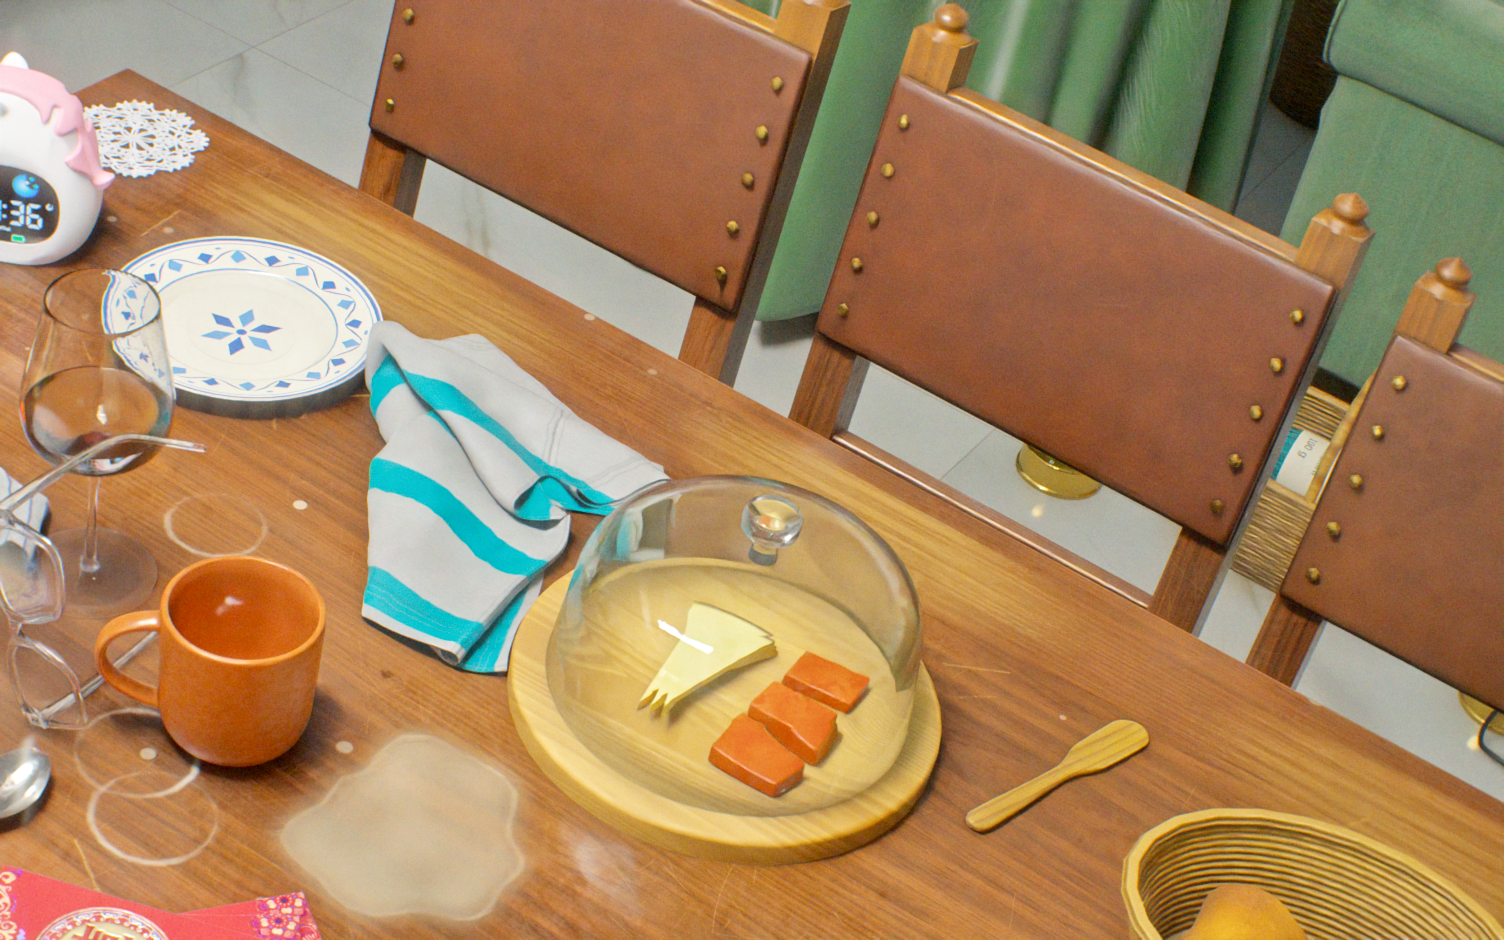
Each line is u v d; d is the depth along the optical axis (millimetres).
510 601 1546
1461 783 1594
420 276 1811
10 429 1591
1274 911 1387
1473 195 2926
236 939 1298
